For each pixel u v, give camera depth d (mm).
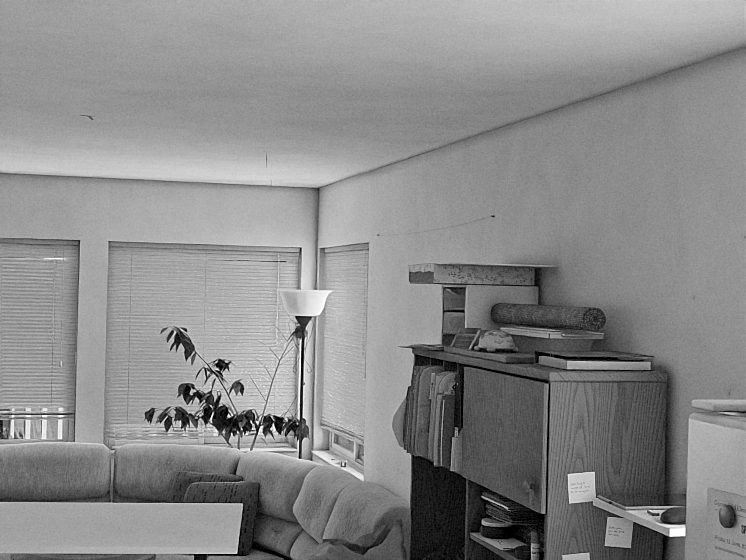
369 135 4742
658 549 3156
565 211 3855
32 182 6896
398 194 5685
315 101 3901
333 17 2676
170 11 2656
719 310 2963
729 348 2916
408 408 4094
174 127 4644
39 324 6944
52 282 6967
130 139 5073
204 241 7160
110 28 2851
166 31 2869
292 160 5764
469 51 3020
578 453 3095
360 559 4016
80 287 6968
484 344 3576
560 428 3081
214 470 6582
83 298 6972
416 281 4091
